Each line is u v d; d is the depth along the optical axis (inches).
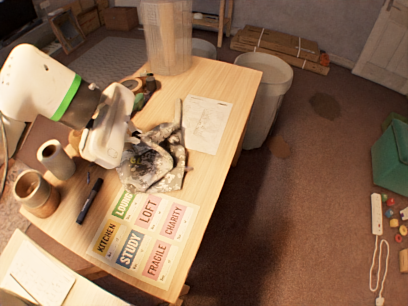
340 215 49.45
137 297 37.00
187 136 25.91
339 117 71.95
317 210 50.30
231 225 47.65
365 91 84.82
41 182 17.35
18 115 11.55
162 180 21.81
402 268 38.73
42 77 11.60
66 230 18.11
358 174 57.27
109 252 17.35
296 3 82.78
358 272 40.41
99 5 104.13
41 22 75.16
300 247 44.69
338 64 96.65
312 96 77.83
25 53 10.60
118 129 17.62
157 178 21.22
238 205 50.69
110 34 105.42
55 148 19.17
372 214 49.24
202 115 28.16
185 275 16.76
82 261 40.07
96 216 19.32
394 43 72.18
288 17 89.45
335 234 46.42
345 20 79.31
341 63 95.53
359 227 47.34
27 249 18.63
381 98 83.11
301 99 76.33
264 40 86.65
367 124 71.06
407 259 38.33
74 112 13.95
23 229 41.90
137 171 21.44
